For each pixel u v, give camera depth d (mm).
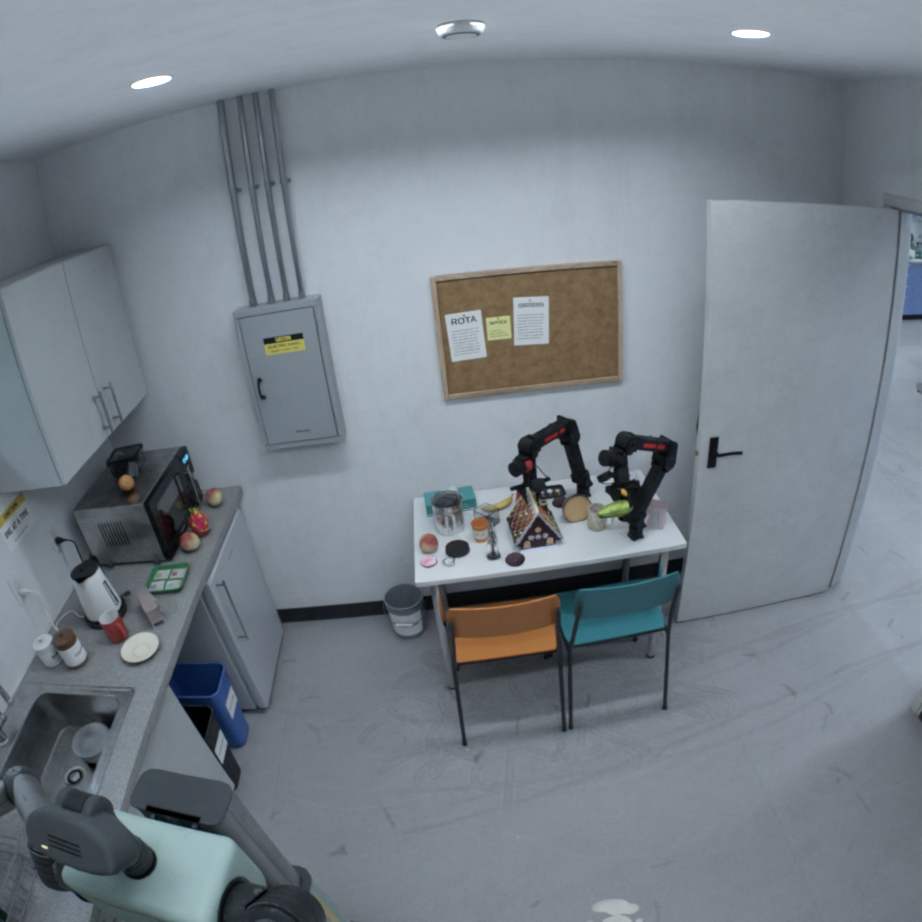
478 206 2298
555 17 1297
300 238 2290
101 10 671
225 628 2337
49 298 1707
